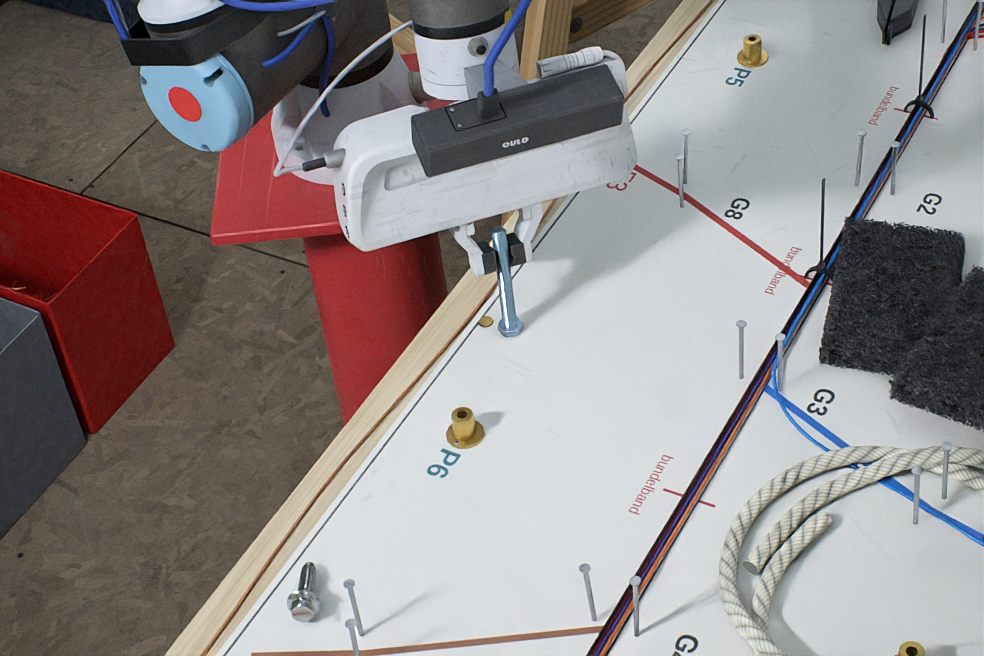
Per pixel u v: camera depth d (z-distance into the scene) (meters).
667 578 1.113
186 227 2.750
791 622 1.082
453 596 1.113
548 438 1.206
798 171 1.394
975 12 1.536
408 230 1.187
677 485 1.168
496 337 1.280
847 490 1.148
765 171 1.396
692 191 1.384
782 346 1.198
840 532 1.131
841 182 1.381
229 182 1.472
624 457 1.189
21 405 2.276
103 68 3.079
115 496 2.351
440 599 1.112
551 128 1.082
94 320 2.369
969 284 1.242
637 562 1.124
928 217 1.345
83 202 2.438
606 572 1.119
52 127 2.963
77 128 2.956
